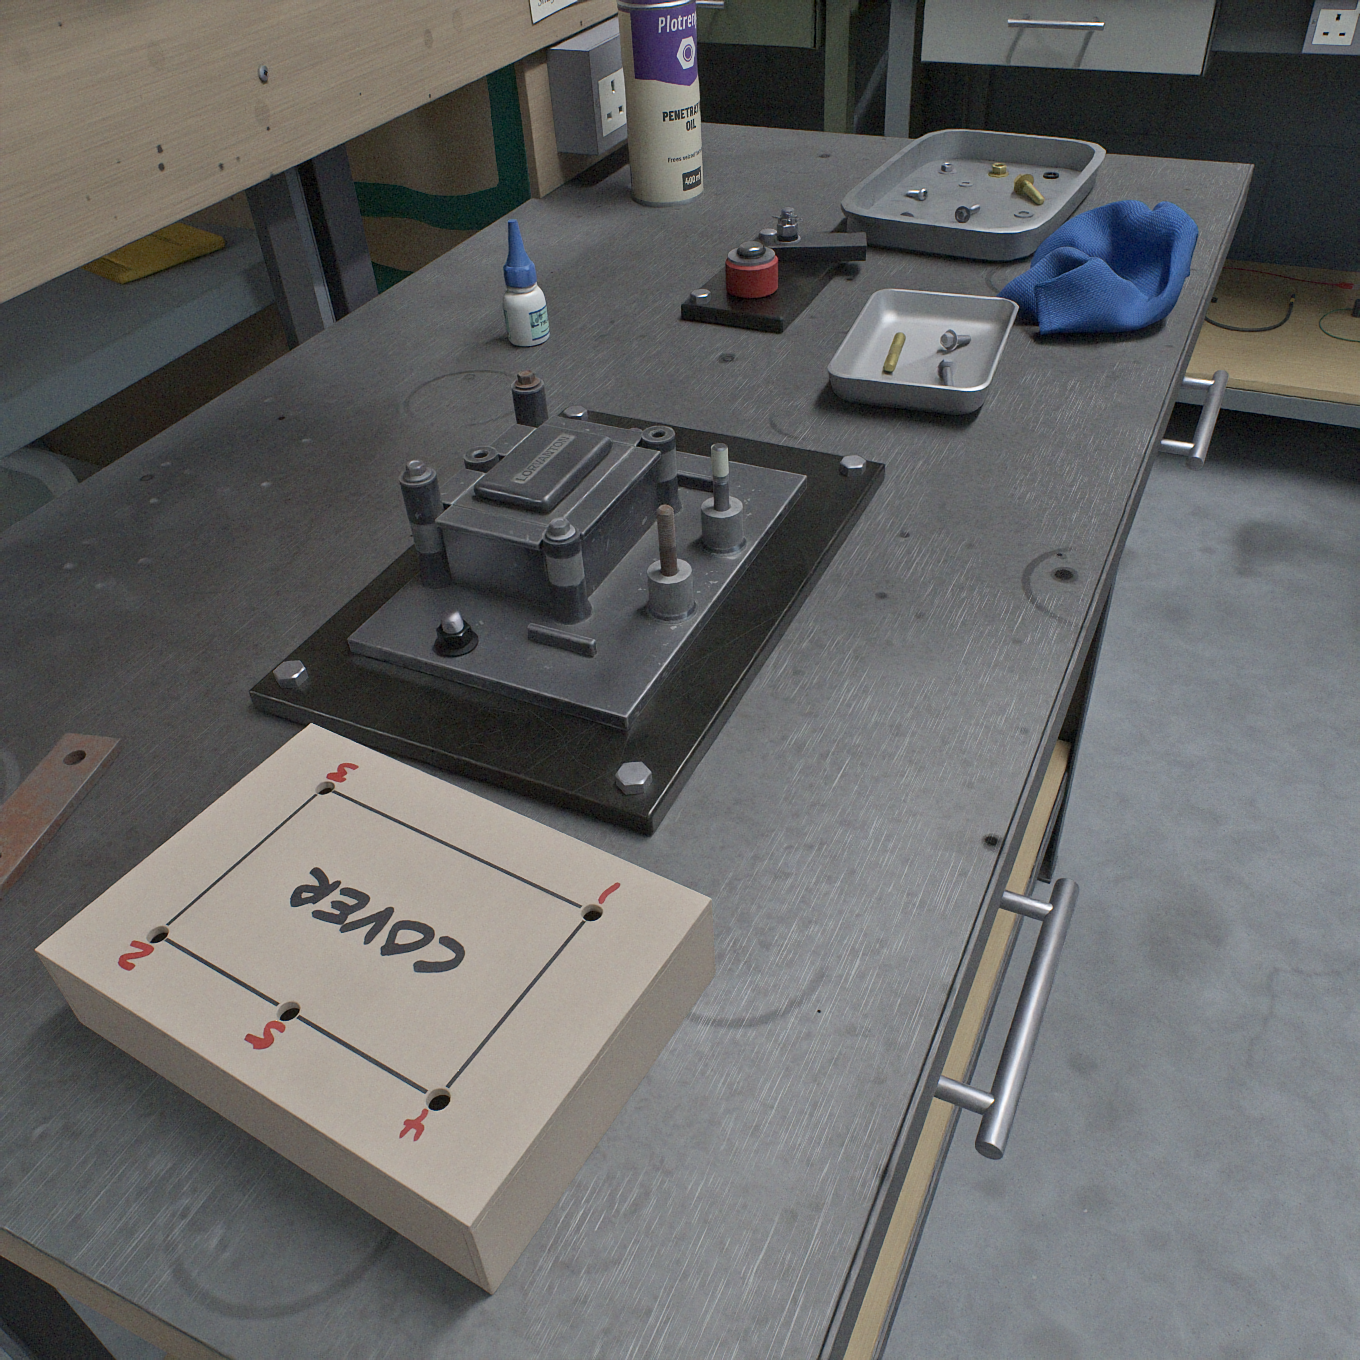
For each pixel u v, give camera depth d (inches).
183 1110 16.03
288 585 25.40
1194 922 60.83
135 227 28.19
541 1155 13.96
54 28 25.31
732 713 21.52
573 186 44.47
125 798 20.69
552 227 41.25
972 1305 47.34
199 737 21.81
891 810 19.50
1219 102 98.05
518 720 20.97
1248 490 91.23
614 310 35.56
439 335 34.85
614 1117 15.54
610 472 23.61
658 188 41.86
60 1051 16.84
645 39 38.94
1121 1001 57.52
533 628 21.97
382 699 21.61
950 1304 47.41
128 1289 14.26
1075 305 31.71
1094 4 75.91
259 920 16.32
